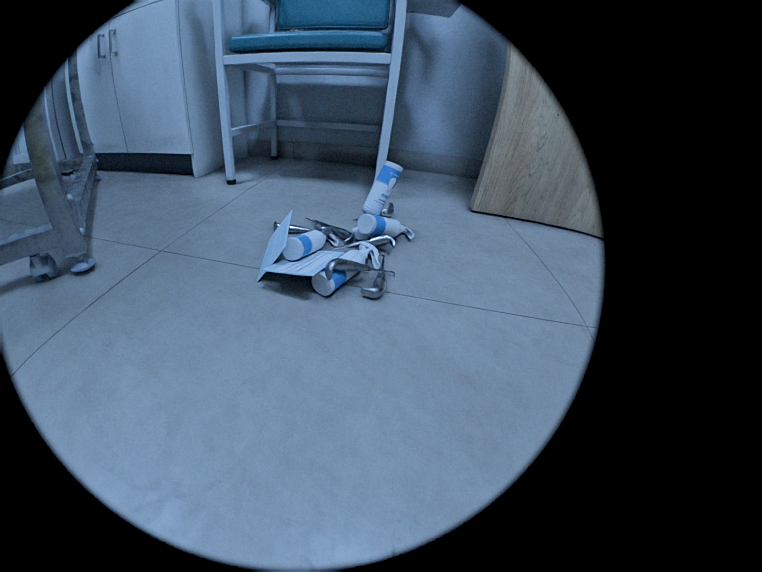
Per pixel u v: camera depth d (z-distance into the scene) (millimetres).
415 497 224
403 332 409
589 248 674
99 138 1128
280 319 428
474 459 249
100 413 284
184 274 527
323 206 858
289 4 1010
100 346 368
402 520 207
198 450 261
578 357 348
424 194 995
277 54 763
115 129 1081
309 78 1245
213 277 521
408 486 233
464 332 408
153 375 334
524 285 514
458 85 1083
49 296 455
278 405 308
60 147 1143
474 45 973
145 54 878
